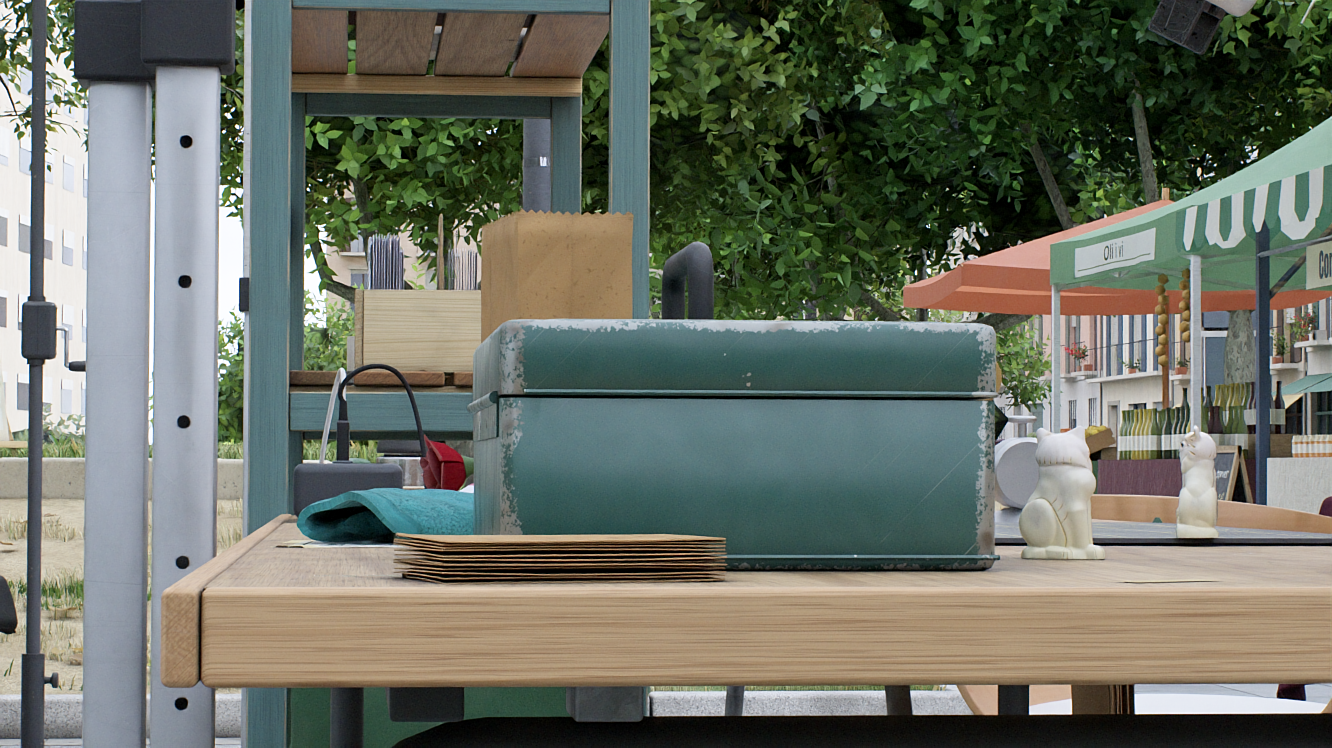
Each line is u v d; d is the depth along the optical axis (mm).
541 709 2638
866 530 1088
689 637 925
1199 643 941
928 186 48860
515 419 1077
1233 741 1062
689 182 34624
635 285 2586
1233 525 3418
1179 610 941
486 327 1881
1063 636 937
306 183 37718
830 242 47864
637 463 1081
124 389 2016
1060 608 937
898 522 1090
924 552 1090
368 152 33212
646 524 1080
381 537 1501
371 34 3003
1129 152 37289
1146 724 1063
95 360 2015
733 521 1084
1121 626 939
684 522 1082
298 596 913
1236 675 942
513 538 975
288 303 2556
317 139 32758
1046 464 1248
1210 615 942
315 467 2034
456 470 1949
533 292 1786
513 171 34638
